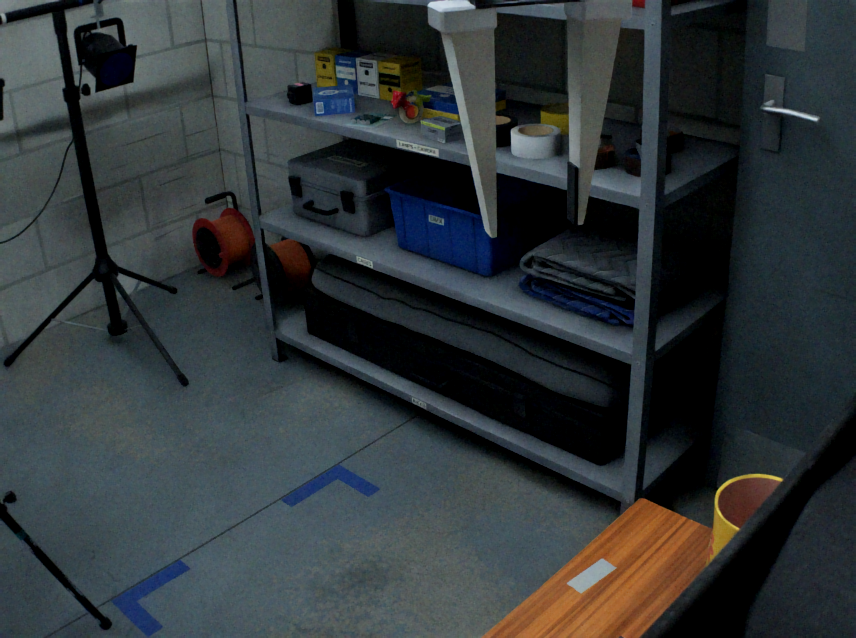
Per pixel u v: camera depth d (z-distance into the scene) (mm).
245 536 2274
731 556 102
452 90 2453
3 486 2481
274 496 2415
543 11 1816
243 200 3694
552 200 2449
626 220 2434
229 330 3261
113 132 3311
